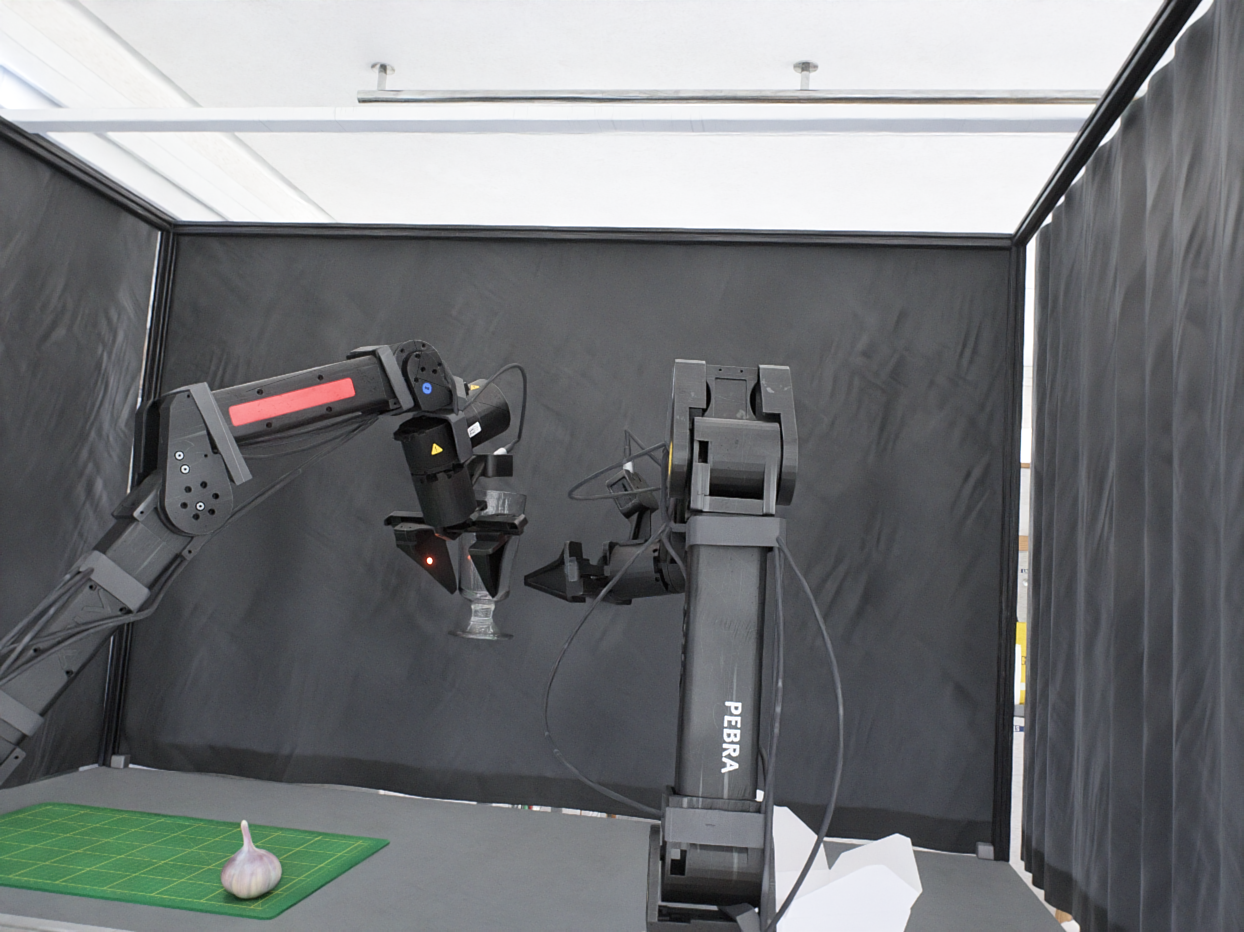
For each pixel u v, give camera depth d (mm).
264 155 2329
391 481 1565
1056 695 1184
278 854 1139
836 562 1444
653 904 650
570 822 1394
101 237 1502
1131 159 1033
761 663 688
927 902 1136
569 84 1894
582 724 1483
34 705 791
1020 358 1407
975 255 1461
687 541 720
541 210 2562
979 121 1106
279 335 1613
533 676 1496
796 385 1488
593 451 1523
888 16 1600
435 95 1845
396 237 1577
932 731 1395
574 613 1502
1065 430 1218
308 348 1597
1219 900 763
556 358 1543
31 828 1173
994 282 1452
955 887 1203
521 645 1499
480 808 1439
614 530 1506
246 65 1905
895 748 1414
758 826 651
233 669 1561
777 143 2084
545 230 1531
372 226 1571
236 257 1631
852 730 1420
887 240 1452
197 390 864
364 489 1569
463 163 2298
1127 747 964
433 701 1496
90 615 820
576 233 1526
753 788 672
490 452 1531
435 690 1498
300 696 1531
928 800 1386
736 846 651
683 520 901
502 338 1549
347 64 1875
